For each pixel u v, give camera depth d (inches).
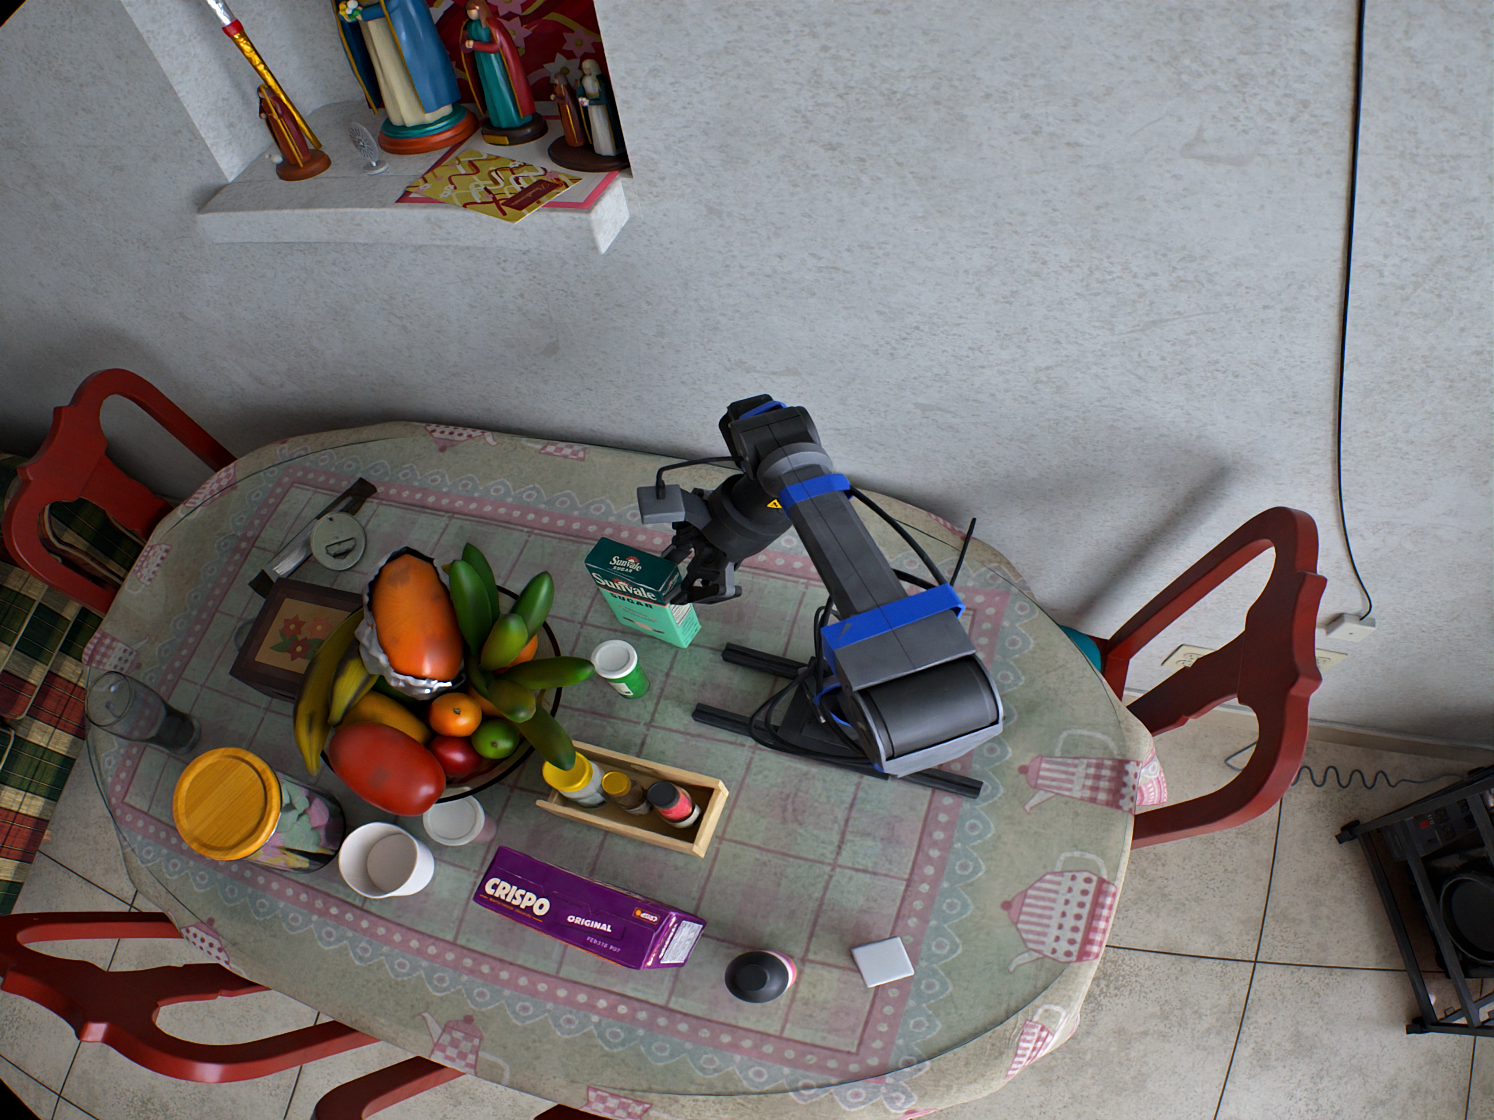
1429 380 28.61
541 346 41.60
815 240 31.31
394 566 33.67
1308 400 31.97
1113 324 31.47
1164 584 48.77
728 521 30.40
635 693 38.35
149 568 44.33
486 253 35.77
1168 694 40.09
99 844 63.47
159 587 43.70
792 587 42.10
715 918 34.00
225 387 53.33
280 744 38.55
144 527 46.51
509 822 36.43
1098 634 57.09
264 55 31.72
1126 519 43.61
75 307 47.00
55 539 59.17
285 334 45.36
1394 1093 48.47
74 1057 52.36
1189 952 57.21
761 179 29.03
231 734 38.84
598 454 46.68
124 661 41.21
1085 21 20.18
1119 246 27.89
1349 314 27.23
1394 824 53.33
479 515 45.16
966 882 34.35
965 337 34.35
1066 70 21.98
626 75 25.61
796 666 38.89
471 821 33.56
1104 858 34.31
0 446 81.93
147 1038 23.34
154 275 41.84
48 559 38.86
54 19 24.45
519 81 29.61
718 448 46.83
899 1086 29.77
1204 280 28.12
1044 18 20.47
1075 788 36.20
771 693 39.28
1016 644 39.99
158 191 34.58
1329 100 19.86
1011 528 47.28
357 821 36.47
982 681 21.10
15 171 34.11
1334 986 54.16
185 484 74.51
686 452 47.99
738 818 36.28
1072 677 38.90
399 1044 30.83
